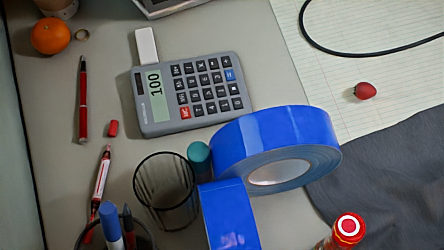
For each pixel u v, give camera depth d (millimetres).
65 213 669
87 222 664
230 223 516
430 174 672
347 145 700
